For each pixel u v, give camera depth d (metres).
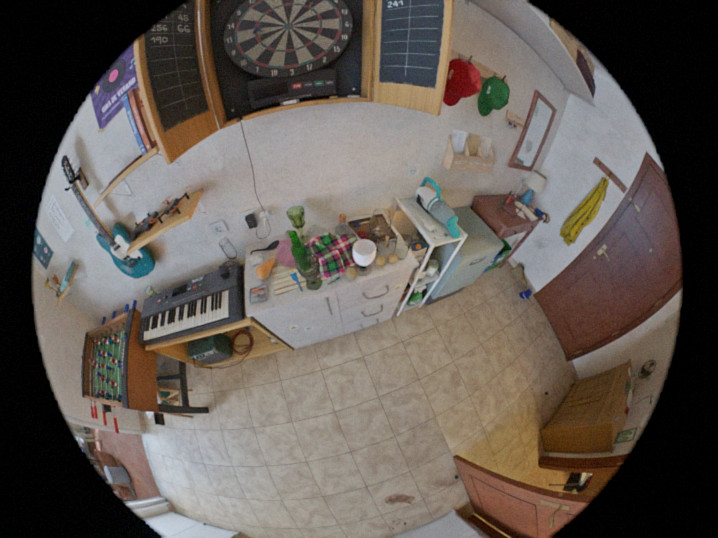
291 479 0.783
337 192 0.865
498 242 1.032
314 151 0.655
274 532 0.402
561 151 0.774
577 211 0.812
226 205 0.684
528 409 0.970
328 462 0.895
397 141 0.719
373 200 0.980
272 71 0.311
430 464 0.858
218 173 0.556
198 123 0.277
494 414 1.018
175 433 0.778
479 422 1.003
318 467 0.866
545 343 1.301
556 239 1.193
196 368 1.189
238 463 0.788
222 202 0.663
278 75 0.330
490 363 1.273
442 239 0.827
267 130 0.512
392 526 0.524
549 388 1.027
